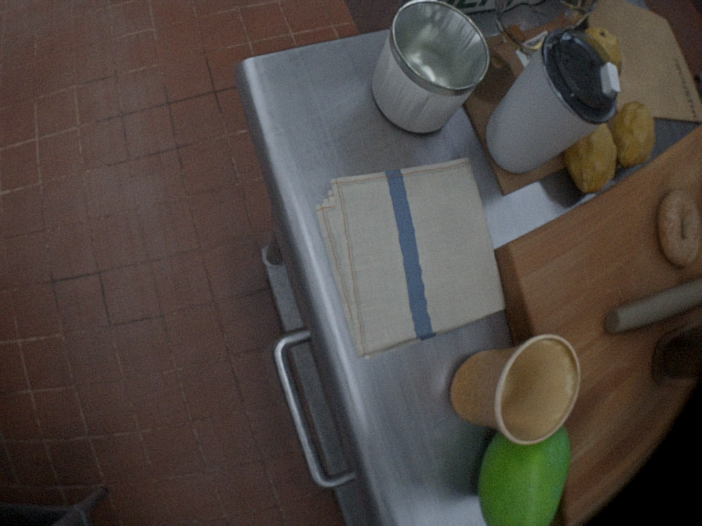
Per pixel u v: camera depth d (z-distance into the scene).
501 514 0.204
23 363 1.079
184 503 0.940
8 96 1.450
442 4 0.377
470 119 0.425
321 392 0.902
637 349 0.282
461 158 0.400
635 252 0.326
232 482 0.980
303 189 0.390
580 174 0.371
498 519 0.204
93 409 1.045
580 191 0.398
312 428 1.064
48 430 0.997
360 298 0.347
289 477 0.993
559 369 0.248
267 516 0.934
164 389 1.093
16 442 0.961
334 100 0.428
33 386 1.052
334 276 0.355
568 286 0.314
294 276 0.382
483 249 0.356
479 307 0.340
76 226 1.275
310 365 0.929
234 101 1.478
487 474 0.243
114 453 0.992
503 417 0.275
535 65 0.305
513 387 0.301
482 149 0.414
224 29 1.598
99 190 1.328
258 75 0.436
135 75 1.505
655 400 0.254
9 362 1.073
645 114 0.364
